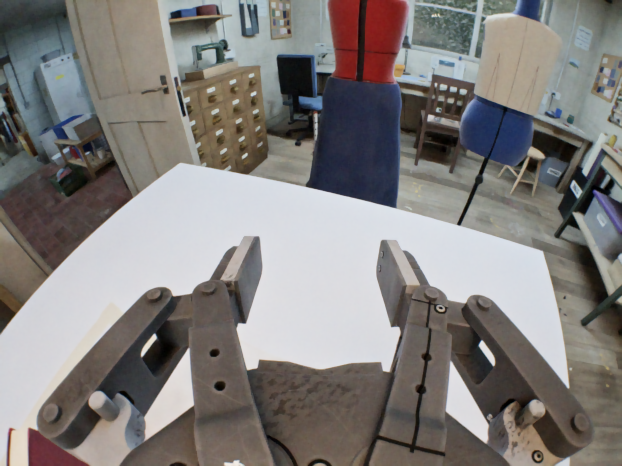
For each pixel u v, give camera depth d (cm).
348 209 65.5
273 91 287.6
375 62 92.3
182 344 7.7
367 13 77.9
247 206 66.9
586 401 73.0
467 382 6.9
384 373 5.5
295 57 200.3
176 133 106.5
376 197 126.6
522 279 47.6
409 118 302.4
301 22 264.7
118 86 97.4
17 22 141.6
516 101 76.3
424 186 211.7
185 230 60.3
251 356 38.0
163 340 7.4
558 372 31.1
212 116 159.7
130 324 6.1
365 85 98.5
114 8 67.4
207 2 149.3
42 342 34.3
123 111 108.6
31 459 8.0
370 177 120.5
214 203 68.2
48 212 198.8
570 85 176.8
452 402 31.5
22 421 21.3
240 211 65.4
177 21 122.1
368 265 52.2
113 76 95.3
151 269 51.1
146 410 5.7
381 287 11.4
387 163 118.5
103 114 116.1
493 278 48.4
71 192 219.9
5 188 267.3
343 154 119.9
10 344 31.6
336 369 5.7
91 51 87.1
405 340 5.6
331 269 51.6
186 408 30.9
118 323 6.0
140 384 5.6
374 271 51.1
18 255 85.2
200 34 160.2
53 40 229.0
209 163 172.9
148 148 123.6
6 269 78.2
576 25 131.1
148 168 134.0
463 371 7.2
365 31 83.2
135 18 70.0
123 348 5.3
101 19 71.0
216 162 179.7
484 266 50.9
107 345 5.3
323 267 52.0
